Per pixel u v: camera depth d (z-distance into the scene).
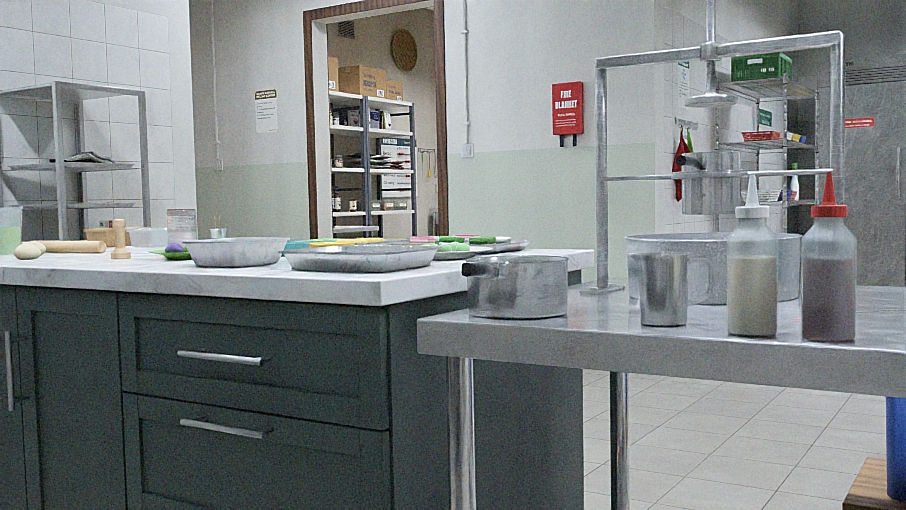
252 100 6.293
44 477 1.879
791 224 7.695
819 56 7.723
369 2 5.665
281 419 1.481
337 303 1.367
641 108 4.749
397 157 8.894
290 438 1.472
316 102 6.003
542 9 5.026
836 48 1.407
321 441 1.435
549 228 5.092
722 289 1.409
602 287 1.651
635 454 3.268
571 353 1.187
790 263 1.441
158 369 1.655
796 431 3.538
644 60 1.575
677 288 1.184
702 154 1.494
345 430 1.406
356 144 8.357
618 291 1.649
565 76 4.976
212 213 6.589
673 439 3.459
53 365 1.835
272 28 6.145
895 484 1.751
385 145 8.720
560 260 1.308
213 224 6.591
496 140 5.242
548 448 1.848
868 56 7.515
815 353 1.019
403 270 1.492
